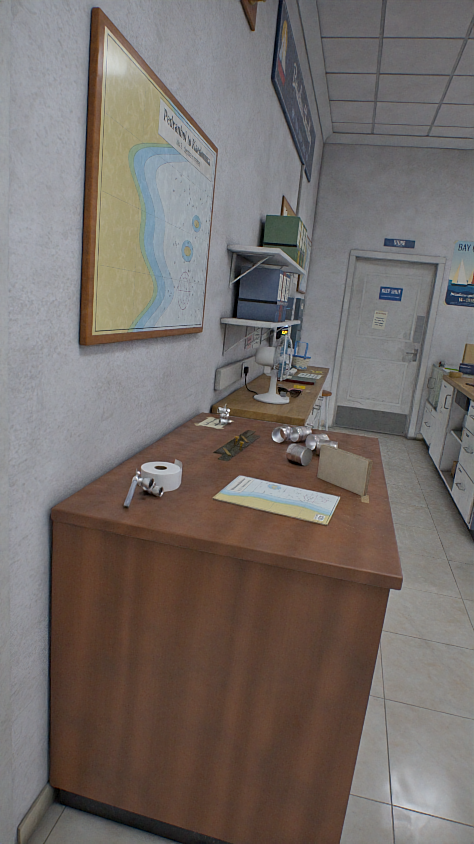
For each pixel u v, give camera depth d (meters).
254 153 2.650
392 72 4.109
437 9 3.197
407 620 2.455
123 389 1.504
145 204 1.410
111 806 1.366
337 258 5.997
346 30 3.559
